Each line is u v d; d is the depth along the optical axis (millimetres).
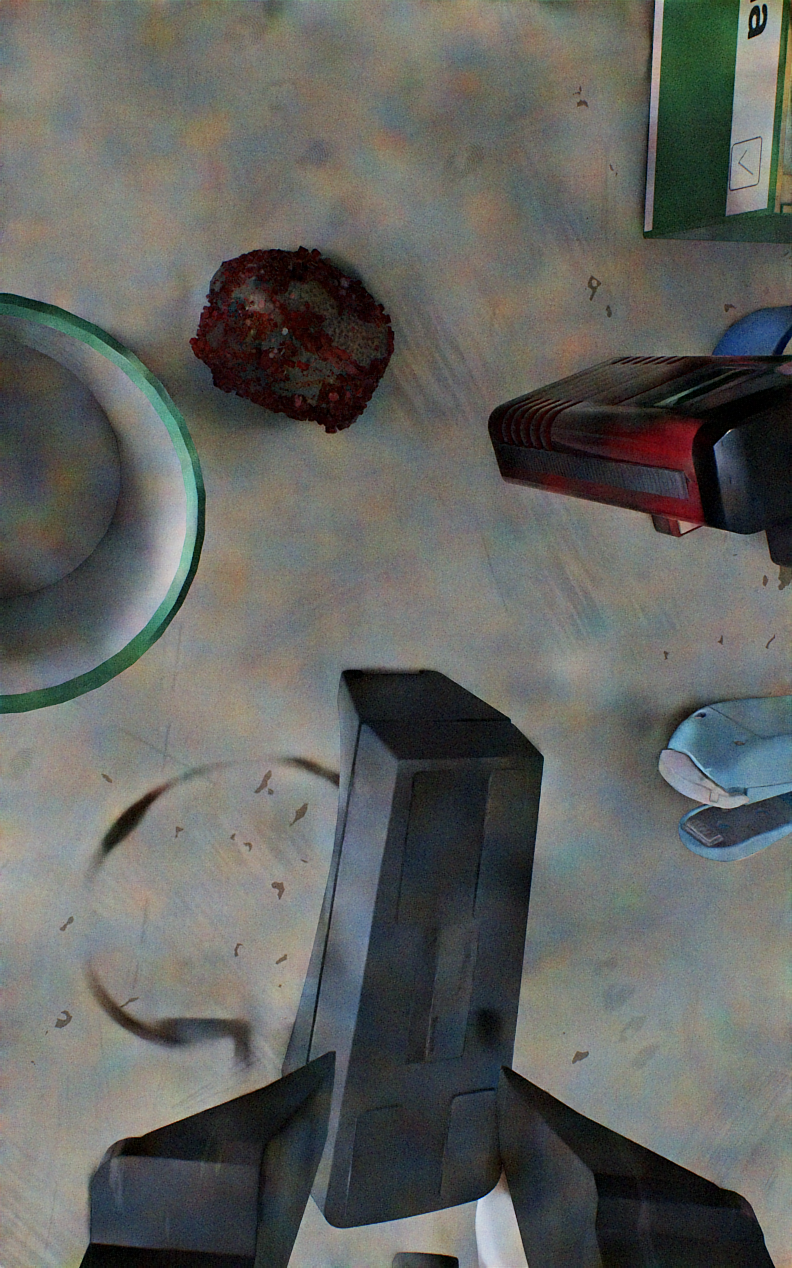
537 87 315
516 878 302
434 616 345
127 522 273
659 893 411
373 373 295
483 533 344
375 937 288
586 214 331
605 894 401
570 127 322
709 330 358
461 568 344
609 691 379
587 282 337
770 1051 457
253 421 307
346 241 305
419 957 296
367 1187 307
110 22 269
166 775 323
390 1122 305
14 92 265
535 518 350
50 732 307
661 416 258
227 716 326
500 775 290
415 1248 407
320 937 319
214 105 283
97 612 247
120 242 282
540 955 396
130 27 271
